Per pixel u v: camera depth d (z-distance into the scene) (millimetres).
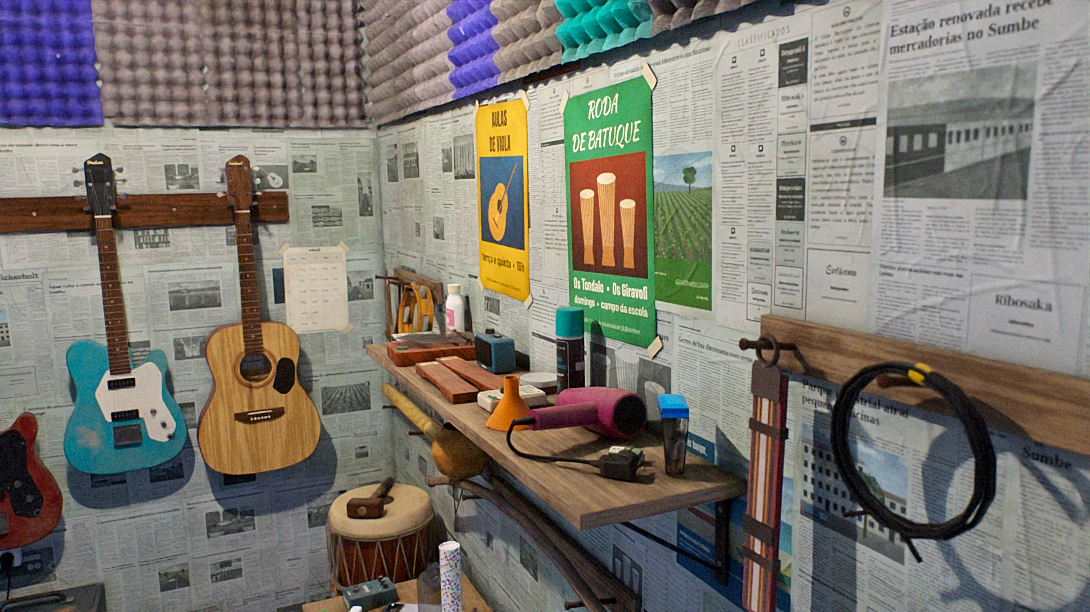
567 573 1427
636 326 1301
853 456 898
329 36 2673
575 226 1469
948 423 782
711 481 1070
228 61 2538
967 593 778
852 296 880
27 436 2373
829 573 947
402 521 2221
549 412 1185
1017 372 692
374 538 2191
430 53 2072
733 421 1091
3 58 2313
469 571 2248
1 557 2440
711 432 1140
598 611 1328
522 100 1638
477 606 2044
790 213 956
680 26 1125
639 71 1233
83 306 2499
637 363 1313
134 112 2462
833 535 937
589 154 1397
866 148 845
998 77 704
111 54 2417
